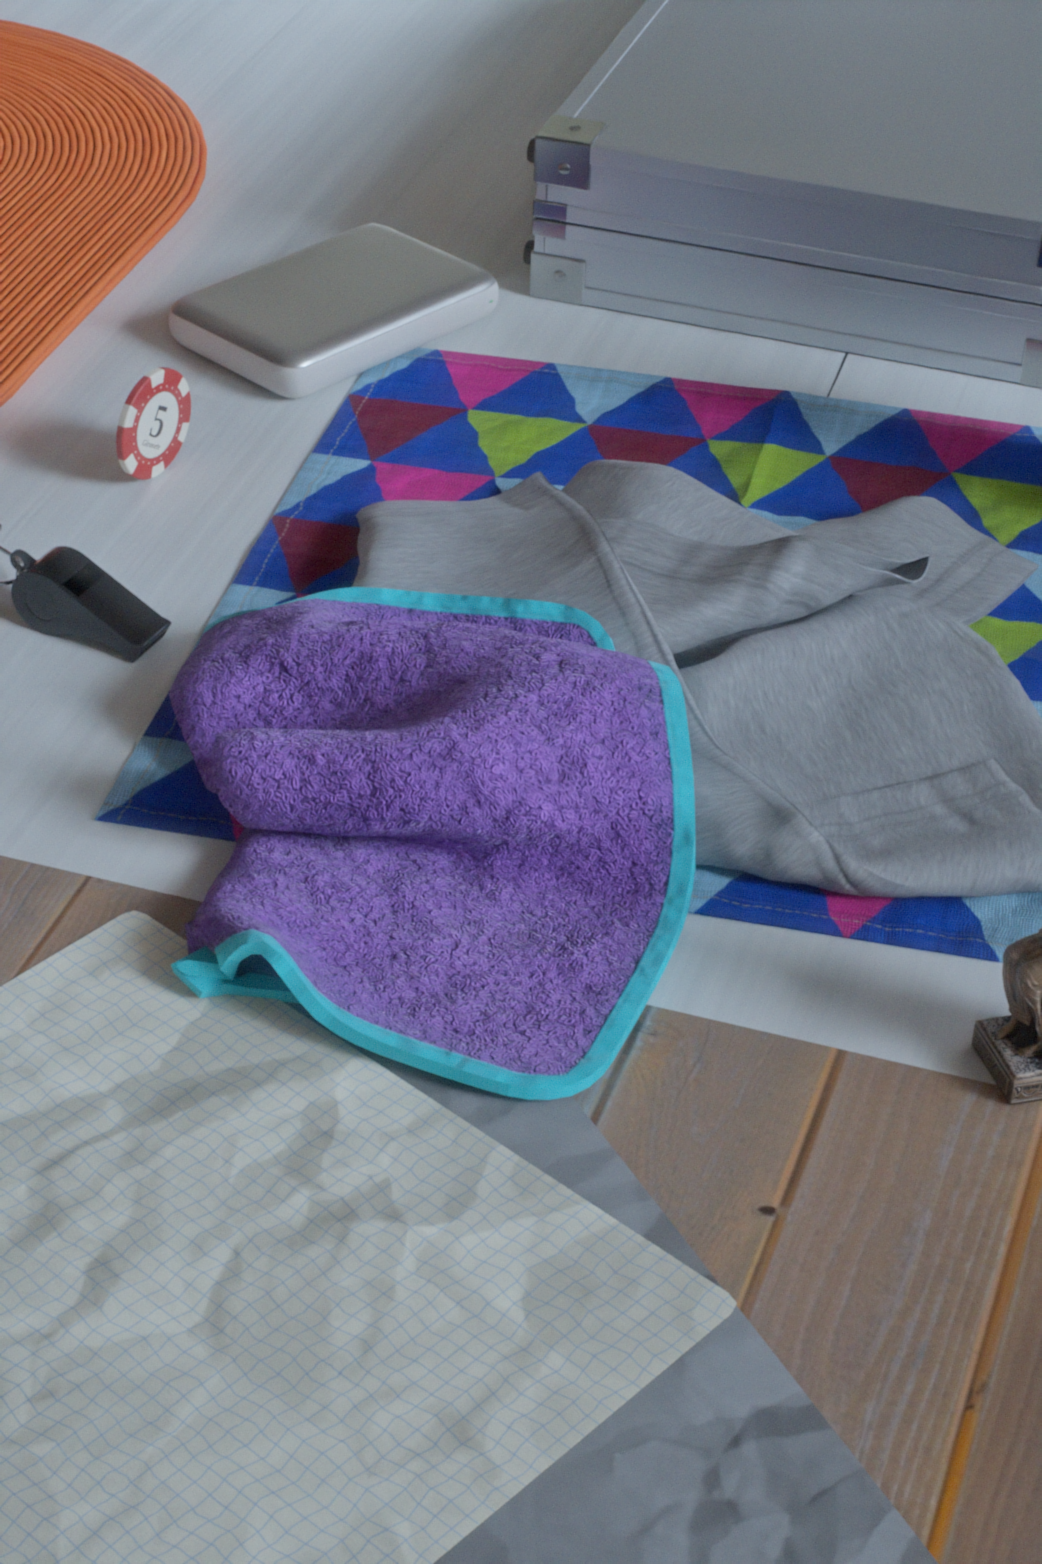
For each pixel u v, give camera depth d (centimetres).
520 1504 65.8
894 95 113.2
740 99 112.5
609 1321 70.3
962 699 89.9
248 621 89.9
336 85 128.4
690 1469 66.8
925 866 82.9
